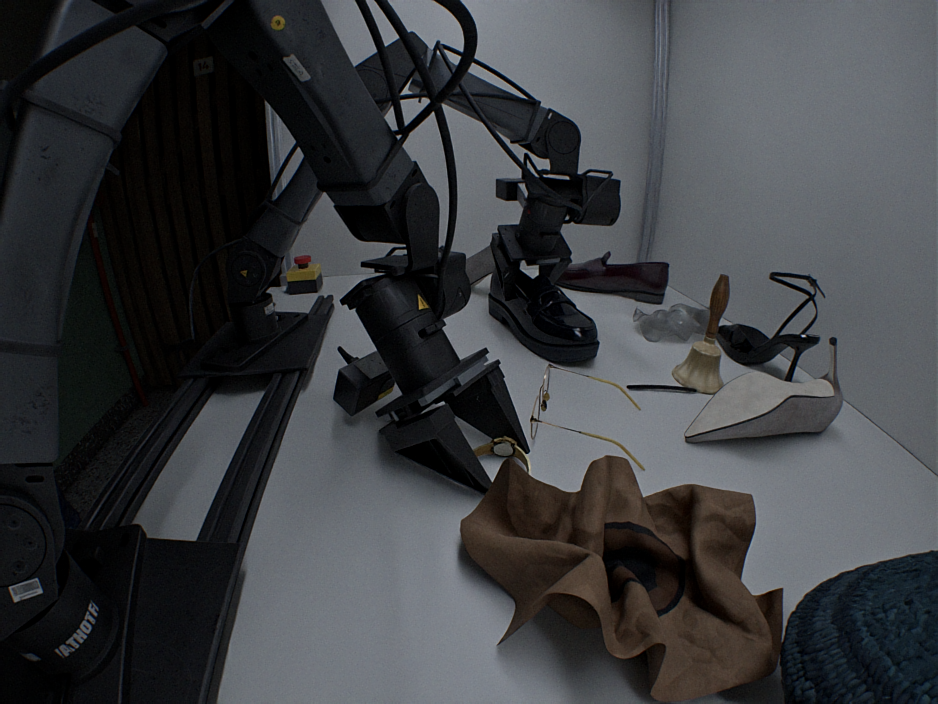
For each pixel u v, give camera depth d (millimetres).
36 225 97
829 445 372
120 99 108
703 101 680
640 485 347
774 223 575
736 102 586
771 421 346
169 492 331
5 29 649
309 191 438
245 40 162
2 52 674
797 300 550
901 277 339
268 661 206
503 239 576
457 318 716
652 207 956
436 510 330
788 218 539
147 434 361
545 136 444
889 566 130
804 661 120
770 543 268
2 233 87
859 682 86
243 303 504
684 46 677
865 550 235
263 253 467
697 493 259
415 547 296
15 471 107
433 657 217
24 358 105
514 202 948
